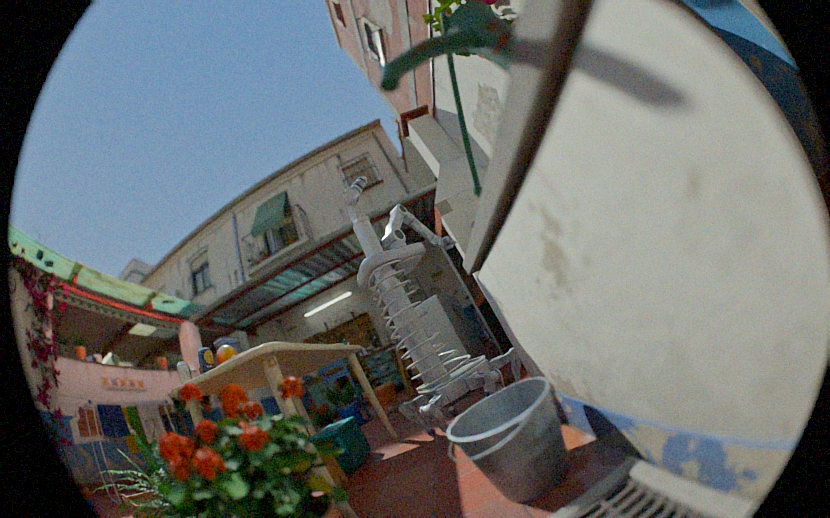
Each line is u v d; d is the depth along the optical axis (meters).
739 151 0.076
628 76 0.146
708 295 0.149
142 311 2.193
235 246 5.993
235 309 3.913
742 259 0.101
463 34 0.392
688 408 0.184
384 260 1.392
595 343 0.401
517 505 0.407
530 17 0.185
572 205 0.328
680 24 0.065
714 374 0.142
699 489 0.100
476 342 2.678
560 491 0.377
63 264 0.777
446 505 0.535
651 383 0.265
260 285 3.426
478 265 0.993
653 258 0.218
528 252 0.526
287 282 4.152
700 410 0.160
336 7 4.115
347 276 5.568
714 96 0.077
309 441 0.494
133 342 2.793
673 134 0.135
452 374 1.381
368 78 4.846
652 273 0.226
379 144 6.702
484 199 0.577
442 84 2.159
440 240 1.916
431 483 0.714
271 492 0.308
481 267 0.966
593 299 0.366
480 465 0.464
